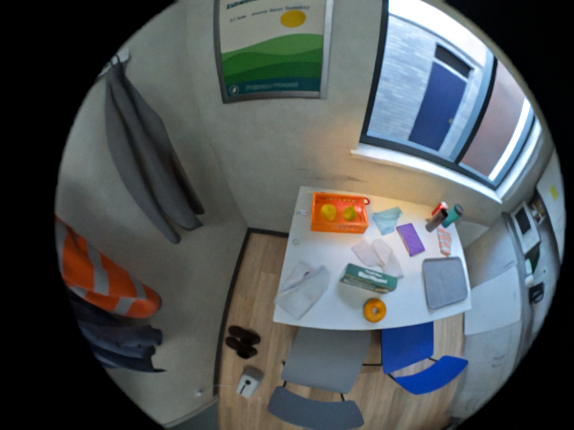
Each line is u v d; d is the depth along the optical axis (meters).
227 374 0.752
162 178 0.341
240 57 0.355
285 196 1.050
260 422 0.454
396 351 0.616
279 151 0.762
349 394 0.703
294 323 0.521
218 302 0.960
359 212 0.806
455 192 0.758
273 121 0.623
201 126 0.609
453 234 0.763
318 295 0.571
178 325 0.509
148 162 0.276
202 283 0.788
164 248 0.499
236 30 0.237
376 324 0.514
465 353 0.665
